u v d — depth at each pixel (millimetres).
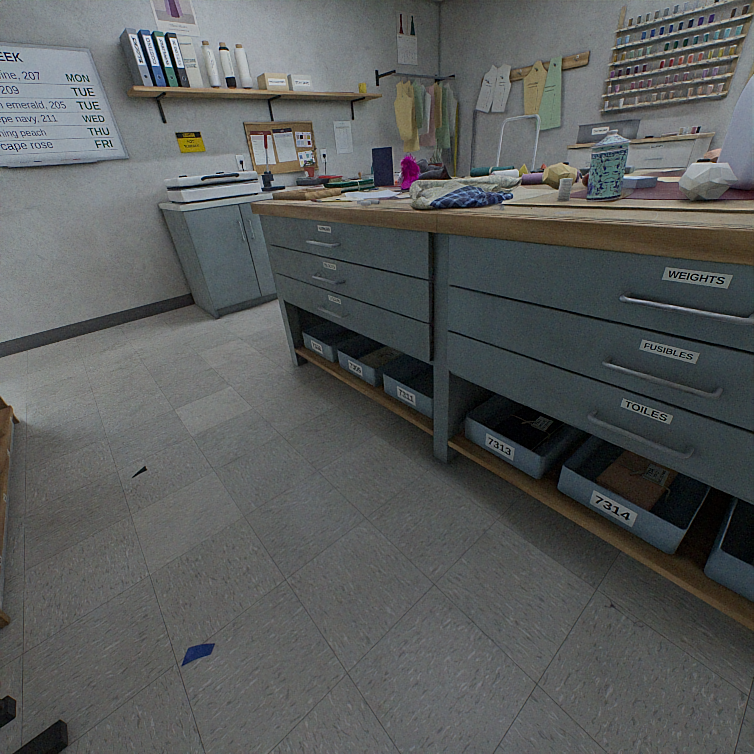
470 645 887
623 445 845
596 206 809
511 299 897
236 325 2852
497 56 3755
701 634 869
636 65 3003
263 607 1002
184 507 1327
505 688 811
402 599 991
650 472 1074
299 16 3164
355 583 1039
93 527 1282
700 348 645
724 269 581
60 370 2405
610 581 988
